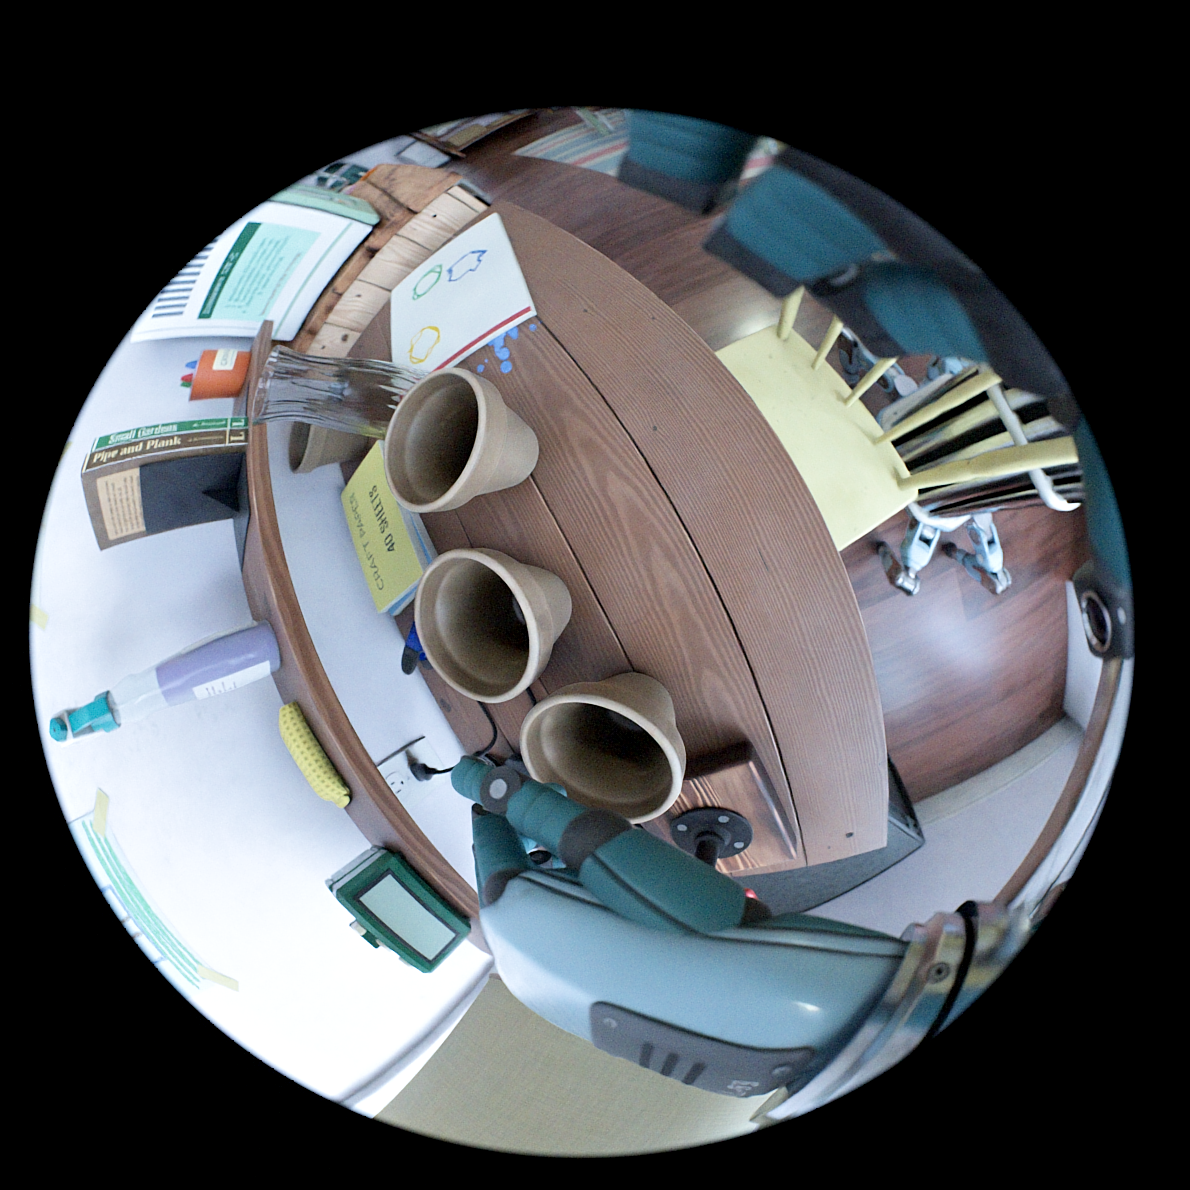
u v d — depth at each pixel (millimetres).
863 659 195
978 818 440
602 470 245
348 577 399
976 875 282
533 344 228
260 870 166
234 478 193
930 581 607
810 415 353
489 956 303
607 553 264
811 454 376
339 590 382
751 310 574
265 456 185
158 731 131
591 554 270
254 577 209
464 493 199
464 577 250
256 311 159
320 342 324
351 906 148
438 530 337
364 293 274
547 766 244
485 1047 51
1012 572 419
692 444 209
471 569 242
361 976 168
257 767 221
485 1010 77
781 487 192
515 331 228
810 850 250
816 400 339
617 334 198
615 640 284
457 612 267
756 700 243
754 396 382
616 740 286
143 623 138
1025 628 413
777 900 642
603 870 53
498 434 181
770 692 237
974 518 346
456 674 250
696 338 176
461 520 320
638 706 188
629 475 237
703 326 662
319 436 276
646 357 197
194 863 105
